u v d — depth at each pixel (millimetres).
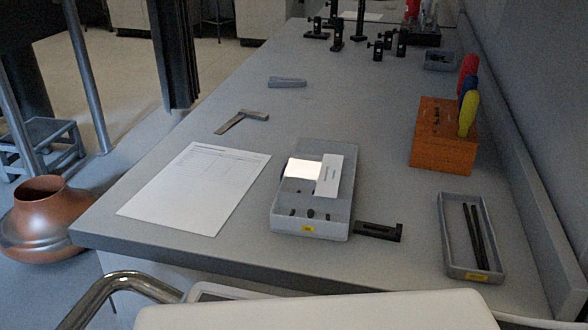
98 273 1660
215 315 341
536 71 652
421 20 1253
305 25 1430
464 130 630
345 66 1080
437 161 655
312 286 486
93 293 415
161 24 2441
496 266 484
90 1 2268
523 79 710
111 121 2791
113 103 3036
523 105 692
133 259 543
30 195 1705
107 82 3381
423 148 651
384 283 468
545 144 577
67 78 3447
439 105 734
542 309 440
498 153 714
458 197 588
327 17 1531
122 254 541
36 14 1940
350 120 815
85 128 2703
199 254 505
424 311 347
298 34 1333
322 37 1283
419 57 1149
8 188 2138
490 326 335
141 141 2565
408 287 464
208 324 334
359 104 880
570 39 542
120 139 2584
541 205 510
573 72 520
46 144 2097
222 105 869
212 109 852
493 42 963
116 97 3128
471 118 614
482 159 696
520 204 572
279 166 672
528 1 742
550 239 463
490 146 734
